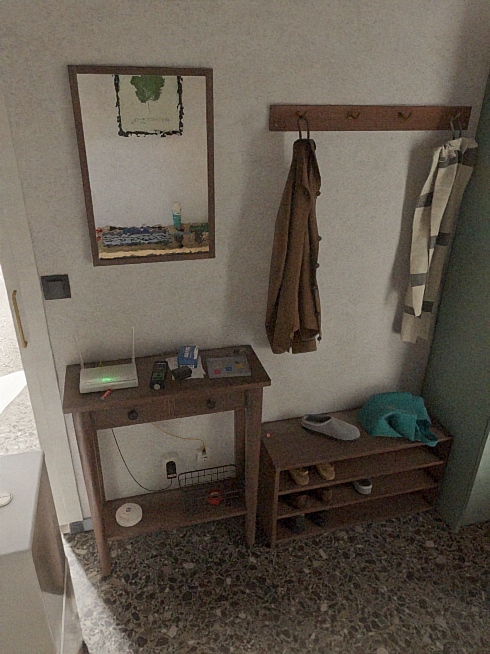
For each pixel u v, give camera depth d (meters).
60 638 1.343
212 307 1.868
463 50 1.688
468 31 1.665
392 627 1.812
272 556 2.075
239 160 1.654
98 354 1.830
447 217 1.880
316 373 2.141
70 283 1.687
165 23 1.426
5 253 1.627
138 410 1.681
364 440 2.065
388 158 1.790
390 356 2.209
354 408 2.267
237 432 2.057
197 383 1.704
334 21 1.542
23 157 1.482
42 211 1.562
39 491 1.269
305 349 1.917
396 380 2.283
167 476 2.085
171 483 2.129
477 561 2.070
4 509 1.199
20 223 1.550
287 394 2.150
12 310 1.716
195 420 2.081
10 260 1.641
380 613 1.859
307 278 1.740
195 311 1.857
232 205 1.715
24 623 1.193
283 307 1.775
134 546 2.108
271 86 1.577
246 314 1.920
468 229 1.911
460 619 1.843
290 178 1.622
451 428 2.142
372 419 2.098
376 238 1.923
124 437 2.024
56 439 1.930
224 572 2.004
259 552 2.092
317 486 2.020
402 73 1.668
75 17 1.365
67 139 1.492
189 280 1.796
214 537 2.157
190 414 1.747
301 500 2.049
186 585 1.949
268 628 1.801
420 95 1.718
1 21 1.326
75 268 1.669
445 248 1.941
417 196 1.889
